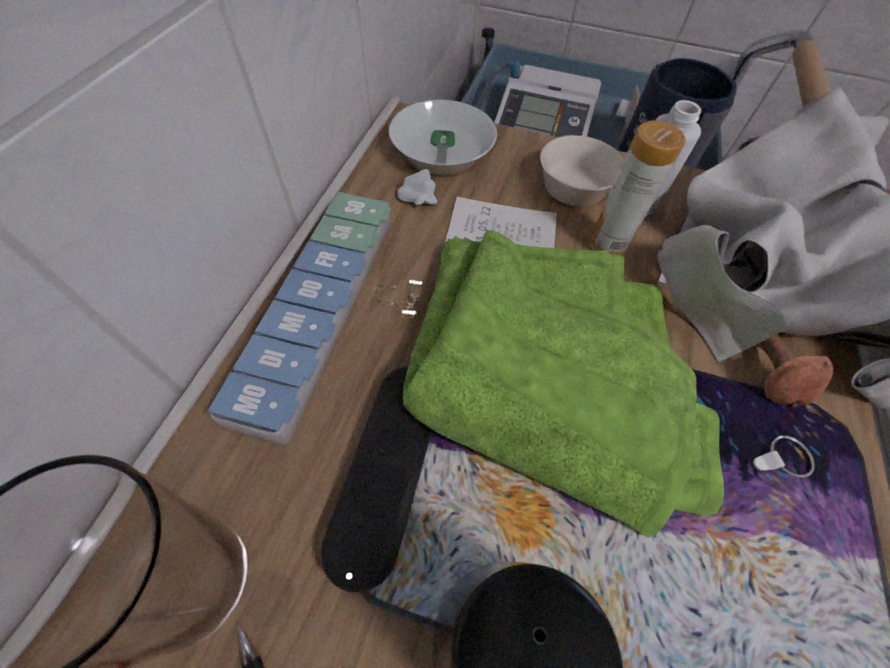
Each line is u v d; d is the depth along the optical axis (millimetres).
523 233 355
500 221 361
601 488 227
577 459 227
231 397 245
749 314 279
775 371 266
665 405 248
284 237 339
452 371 231
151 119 203
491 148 414
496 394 228
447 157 398
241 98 254
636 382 249
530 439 228
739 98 666
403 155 378
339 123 371
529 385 235
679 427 246
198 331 275
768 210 289
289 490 244
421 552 227
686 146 315
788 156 327
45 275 178
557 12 648
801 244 279
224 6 226
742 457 261
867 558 235
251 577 221
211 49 225
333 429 263
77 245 187
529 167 401
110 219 198
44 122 162
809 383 262
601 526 238
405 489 231
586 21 646
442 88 625
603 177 389
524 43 695
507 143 419
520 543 232
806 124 320
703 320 304
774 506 247
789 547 236
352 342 296
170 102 210
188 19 207
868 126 337
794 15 572
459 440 237
